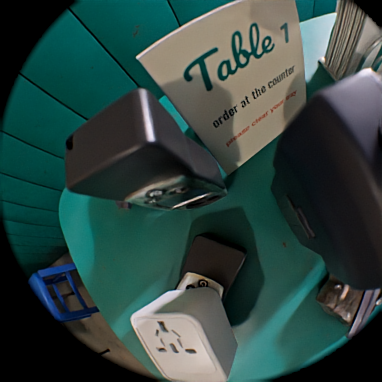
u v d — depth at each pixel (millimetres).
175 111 210
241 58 99
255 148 174
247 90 120
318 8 411
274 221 163
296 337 126
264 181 173
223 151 152
